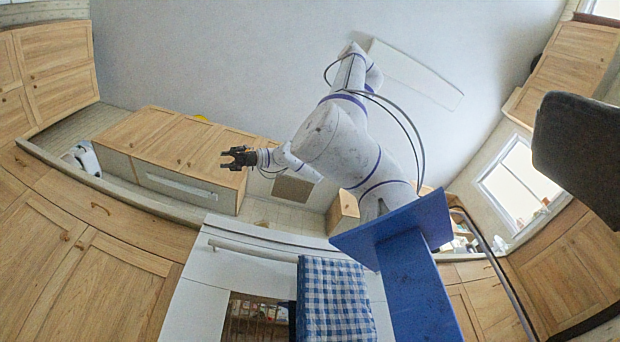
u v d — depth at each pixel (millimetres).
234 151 751
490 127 2059
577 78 864
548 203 1196
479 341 526
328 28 1424
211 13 1242
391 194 388
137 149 1005
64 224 308
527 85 1420
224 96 1728
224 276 452
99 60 1222
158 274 410
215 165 1246
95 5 860
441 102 1786
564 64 980
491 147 2078
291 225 1465
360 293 494
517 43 1373
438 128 2060
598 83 667
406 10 1317
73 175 420
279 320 795
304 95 1788
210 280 424
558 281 672
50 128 861
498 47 1437
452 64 1600
